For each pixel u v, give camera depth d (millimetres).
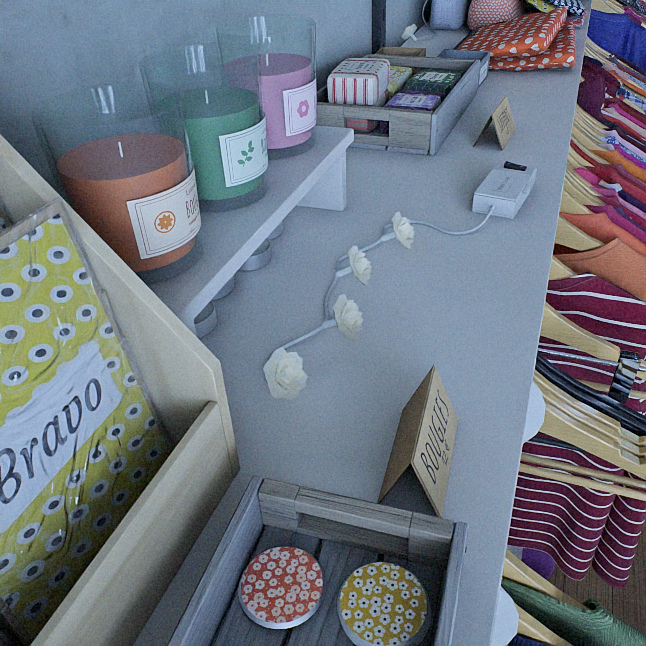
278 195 442
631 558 1089
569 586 1556
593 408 697
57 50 387
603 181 1180
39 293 241
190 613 238
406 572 263
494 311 436
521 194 550
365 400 370
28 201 262
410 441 303
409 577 261
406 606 251
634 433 697
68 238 253
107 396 277
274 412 366
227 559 260
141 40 460
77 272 258
